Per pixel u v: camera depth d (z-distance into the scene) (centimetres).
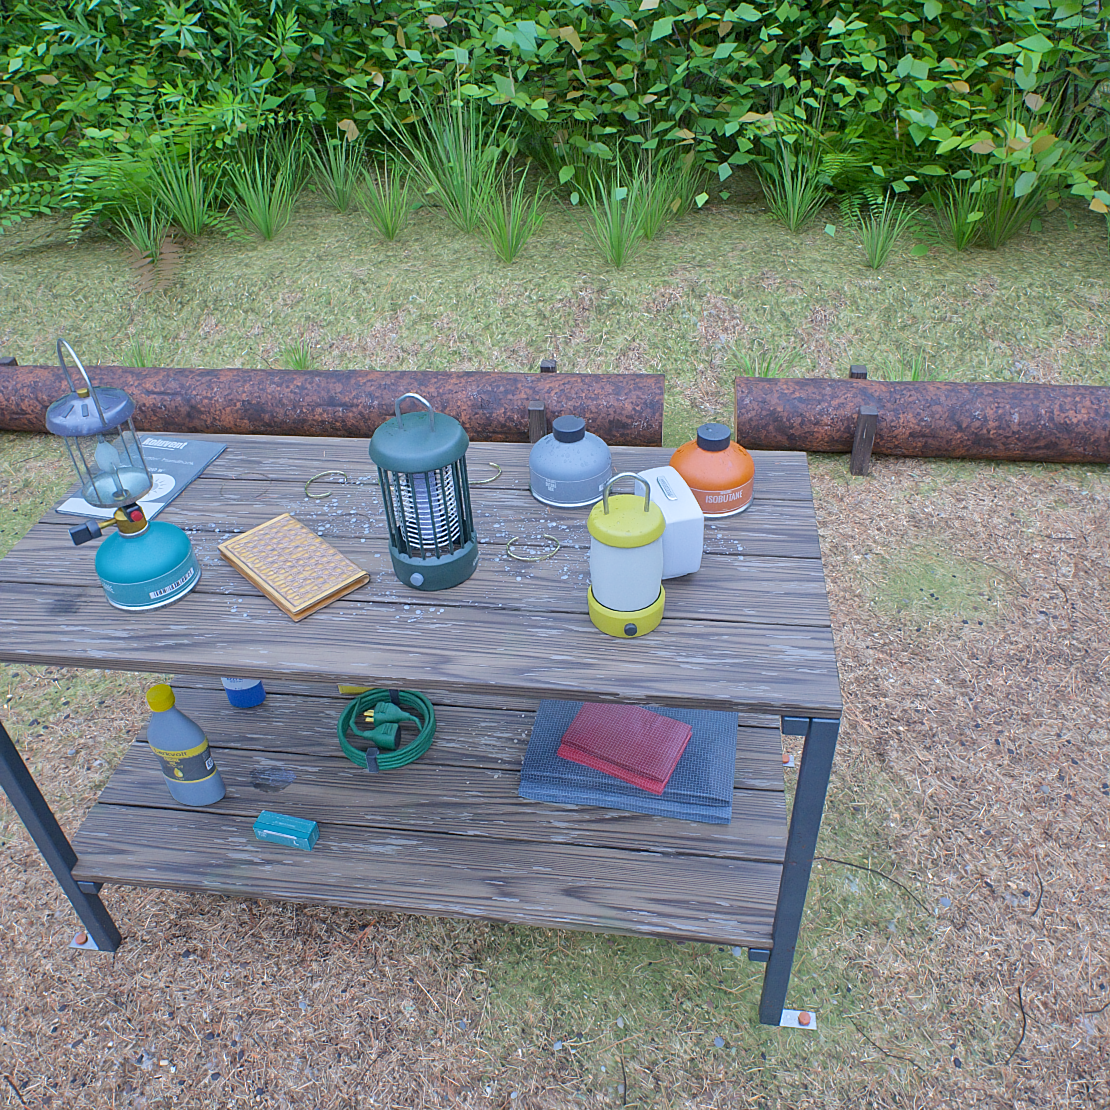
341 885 128.6
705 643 101.6
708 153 307.3
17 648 106.1
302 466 134.0
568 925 123.2
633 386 241.3
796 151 323.9
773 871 127.2
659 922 122.1
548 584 110.7
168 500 127.6
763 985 128.2
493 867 129.7
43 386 261.6
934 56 290.9
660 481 108.8
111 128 337.7
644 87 330.6
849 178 310.5
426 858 131.3
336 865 131.1
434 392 246.8
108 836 136.7
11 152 311.0
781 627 103.0
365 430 252.7
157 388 257.0
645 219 294.0
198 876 130.7
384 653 102.7
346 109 368.1
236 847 134.2
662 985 136.1
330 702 155.8
